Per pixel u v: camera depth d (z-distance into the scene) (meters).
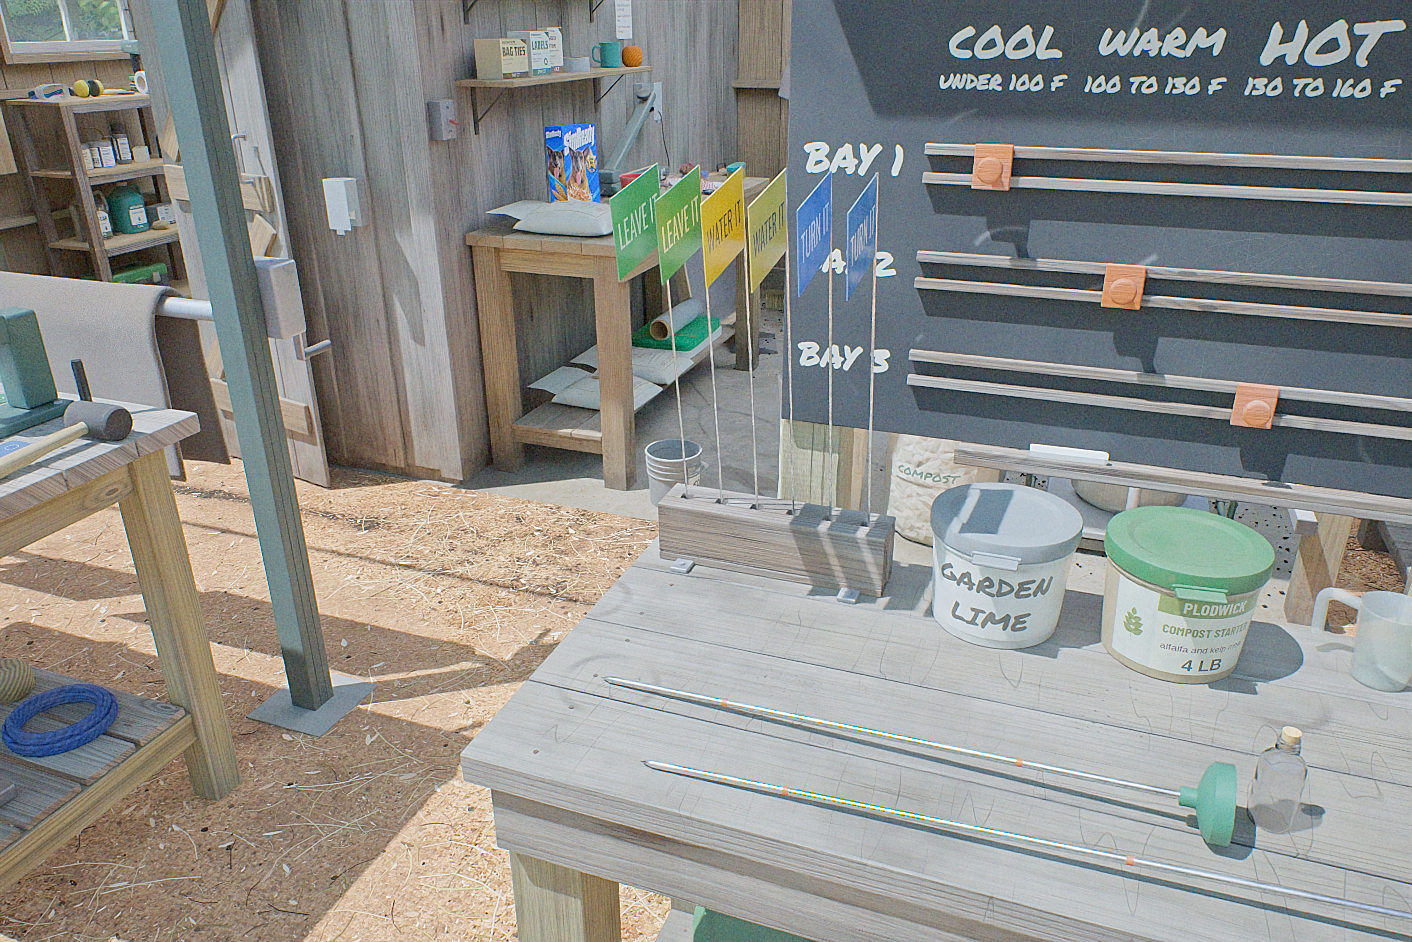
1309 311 1.167
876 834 0.942
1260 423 1.195
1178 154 1.153
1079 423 1.318
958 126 1.234
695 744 1.060
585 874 1.110
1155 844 0.929
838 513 1.356
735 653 1.210
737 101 5.795
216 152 1.995
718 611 1.295
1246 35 1.099
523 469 3.833
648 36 4.603
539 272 3.466
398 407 3.636
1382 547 3.217
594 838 1.040
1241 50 1.105
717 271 1.097
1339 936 0.836
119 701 2.135
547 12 3.780
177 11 1.875
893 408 1.399
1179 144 1.160
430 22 3.155
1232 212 1.167
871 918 0.950
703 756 1.042
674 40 4.873
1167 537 1.170
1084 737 1.067
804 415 1.450
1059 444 1.338
